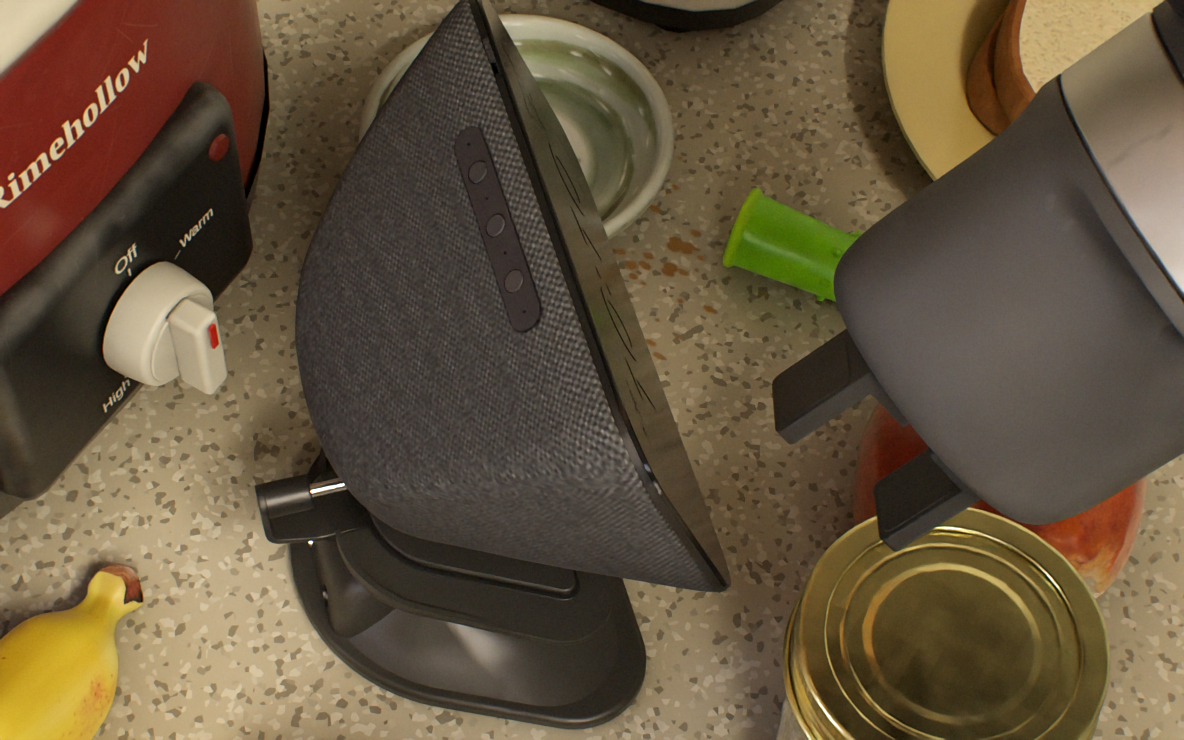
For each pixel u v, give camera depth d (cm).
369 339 50.8
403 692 57.9
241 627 59.2
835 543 49.6
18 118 49.0
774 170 68.5
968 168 40.0
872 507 58.4
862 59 71.1
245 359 64.0
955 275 39.3
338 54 70.5
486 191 49.4
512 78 51.1
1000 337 39.2
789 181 68.2
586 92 68.5
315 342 52.2
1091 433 40.0
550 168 51.0
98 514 61.0
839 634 48.5
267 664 58.6
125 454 62.1
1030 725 47.4
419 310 49.9
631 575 50.8
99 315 55.2
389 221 51.3
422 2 71.9
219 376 57.2
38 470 56.3
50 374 54.4
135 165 54.6
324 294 52.4
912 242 39.9
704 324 65.2
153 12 52.4
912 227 40.1
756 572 60.6
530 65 68.9
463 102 50.7
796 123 69.5
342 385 51.2
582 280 47.7
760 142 69.1
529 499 47.4
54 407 55.3
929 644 48.4
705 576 50.0
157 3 52.4
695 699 58.5
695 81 70.4
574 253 48.4
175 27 53.9
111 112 52.5
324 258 52.7
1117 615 60.2
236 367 63.8
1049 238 38.5
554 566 56.4
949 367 39.6
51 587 59.7
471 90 50.6
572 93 68.5
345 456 50.5
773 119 69.6
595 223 56.1
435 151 50.9
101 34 50.5
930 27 69.7
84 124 51.6
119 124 53.1
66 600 59.5
